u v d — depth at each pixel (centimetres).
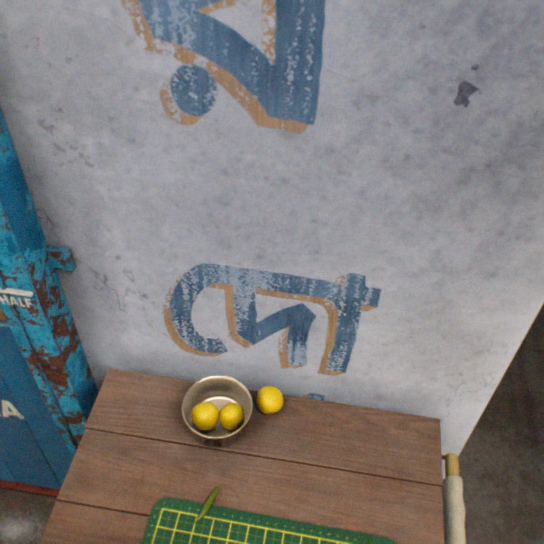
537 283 77.0
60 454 141.5
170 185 74.8
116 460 90.1
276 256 81.0
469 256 75.5
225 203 75.6
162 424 94.5
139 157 72.4
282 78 61.8
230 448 92.0
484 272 77.1
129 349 103.1
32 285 83.6
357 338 91.0
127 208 78.9
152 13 58.9
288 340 93.9
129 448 91.5
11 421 132.7
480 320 83.8
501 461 171.1
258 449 92.1
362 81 60.8
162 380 100.2
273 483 88.4
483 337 86.3
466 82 59.0
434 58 57.9
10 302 86.7
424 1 54.2
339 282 82.5
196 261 84.2
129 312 95.4
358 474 89.8
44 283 87.0
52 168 75.9
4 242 77.8
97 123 69.7
